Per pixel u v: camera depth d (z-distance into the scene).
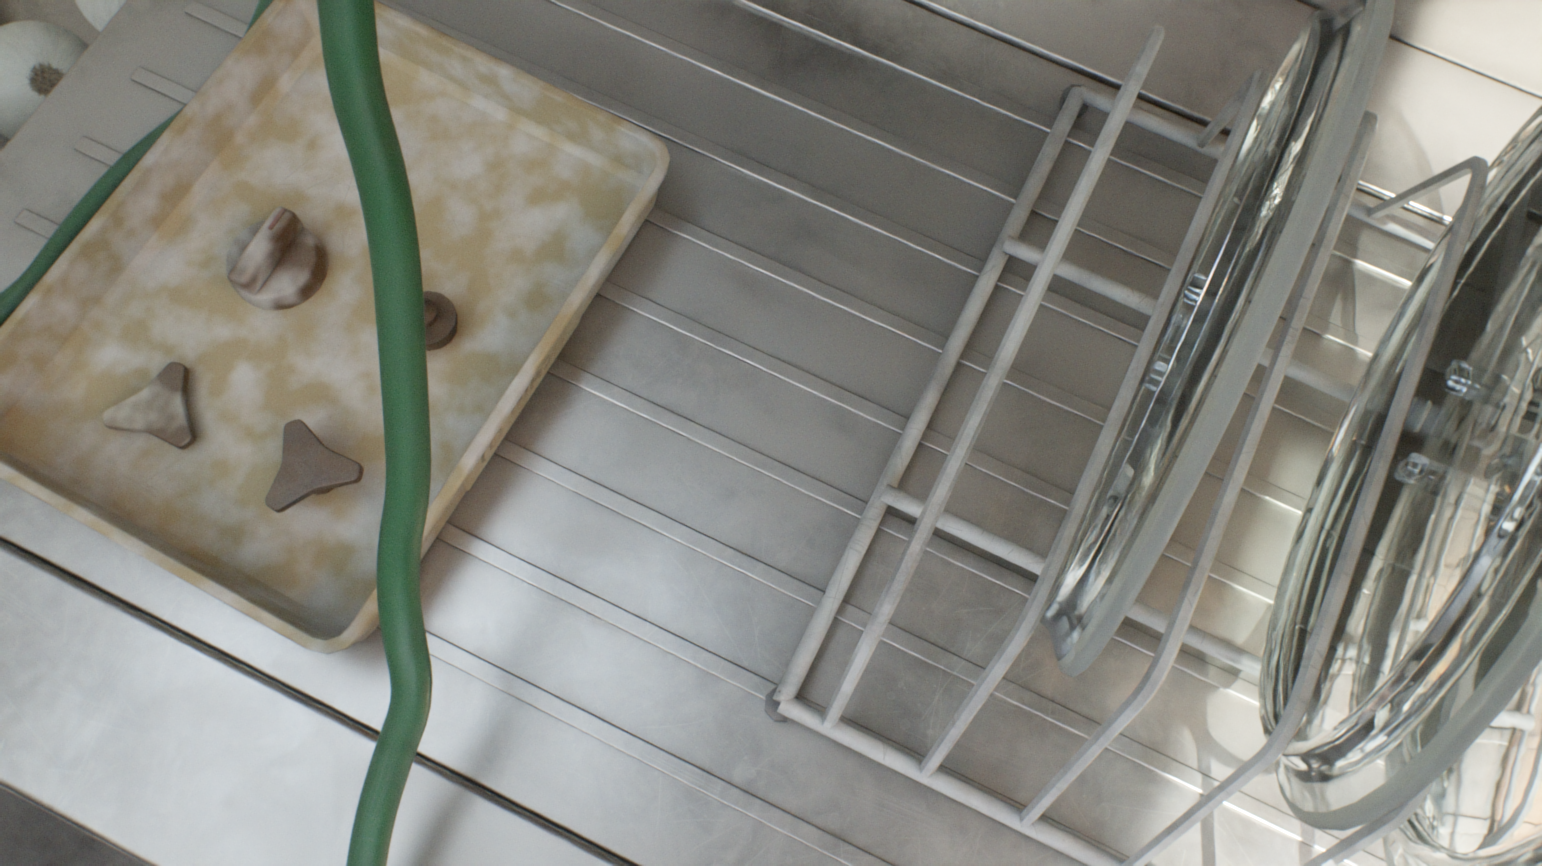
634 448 0.534
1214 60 0.607
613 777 0.489
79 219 0.537
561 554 0.517
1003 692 0.503
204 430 0.525
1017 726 0.501
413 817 0.477
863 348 0.553
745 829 0.484
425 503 0.395
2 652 0.492
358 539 0.512
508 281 0.553
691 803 0.487
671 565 0.518
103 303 0.540
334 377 0.535
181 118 0.540
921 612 0.515
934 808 0.489
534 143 0.577
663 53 0.601
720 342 0.549
